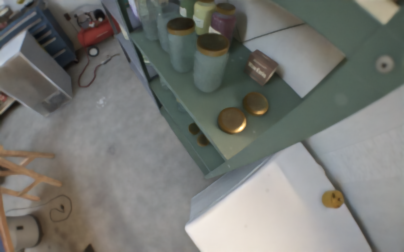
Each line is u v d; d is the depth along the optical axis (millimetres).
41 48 1152
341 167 455
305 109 114
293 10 77
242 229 387
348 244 333
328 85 85
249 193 428
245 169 677
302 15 74
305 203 407
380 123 269
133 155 1332
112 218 1114
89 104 1549
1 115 1525
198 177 1262
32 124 1457
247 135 437
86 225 1073
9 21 909
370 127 301
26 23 963
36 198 1083
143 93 1591
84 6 1405
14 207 1056
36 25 1056
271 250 357
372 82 56
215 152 821
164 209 1158
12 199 1087
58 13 1367
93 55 1821
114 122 1460
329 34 67
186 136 857
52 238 989
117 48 1907
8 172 901
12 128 1436
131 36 624
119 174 1264
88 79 1696
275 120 456
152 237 1067
